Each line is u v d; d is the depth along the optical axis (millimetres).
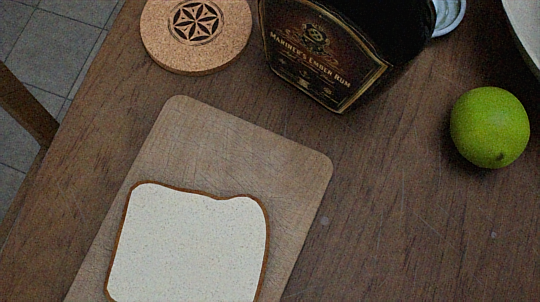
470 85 497
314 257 437
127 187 431
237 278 403
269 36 424
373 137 473
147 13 485
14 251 419
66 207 434
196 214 416
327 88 436
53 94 1273
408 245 445
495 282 439
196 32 482
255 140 452
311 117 474
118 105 466
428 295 433
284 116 473
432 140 476
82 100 465
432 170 467
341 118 476
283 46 423
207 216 416
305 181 444
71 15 1343
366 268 437
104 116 461
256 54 490
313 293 427
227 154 446
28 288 411
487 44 513
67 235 427
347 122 475
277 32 411
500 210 460
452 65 502
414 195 459
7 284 410
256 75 483
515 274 443
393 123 478
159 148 444
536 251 450
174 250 406
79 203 436
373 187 459
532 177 472
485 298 435
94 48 1317
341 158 465
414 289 434
